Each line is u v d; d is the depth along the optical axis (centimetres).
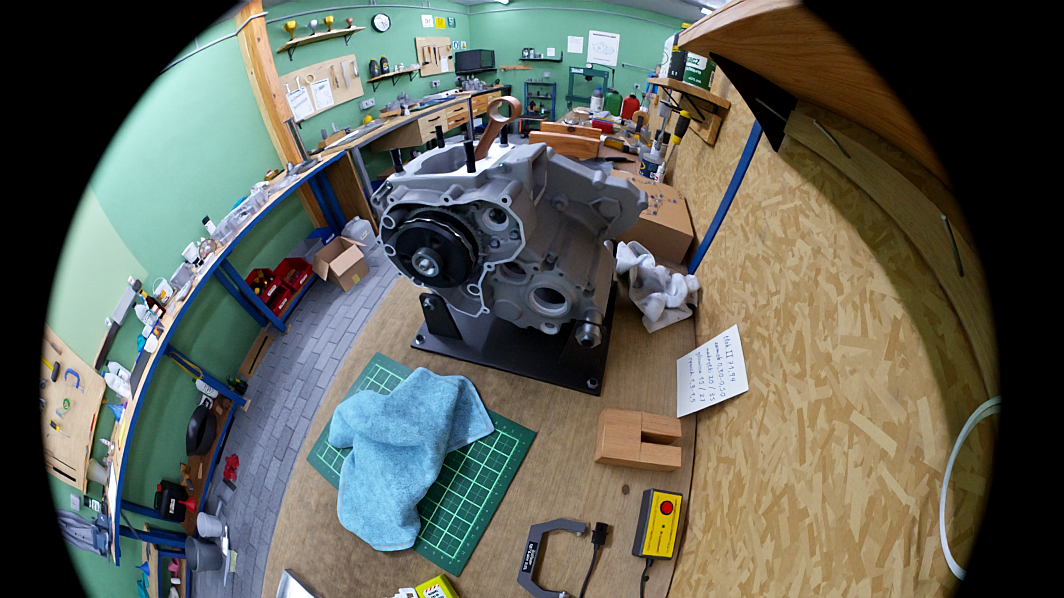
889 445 6.3
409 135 171.7
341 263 148.5
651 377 41.3
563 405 39.5
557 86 247.0
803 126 8.7
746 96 12.1
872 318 8.6
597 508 33.4
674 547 28.1
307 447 36.5
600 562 30.4
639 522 31.5
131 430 33.9
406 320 46.4
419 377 37.7
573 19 127.6
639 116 99.4
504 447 36.8
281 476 114.4
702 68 20.7
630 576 29.3
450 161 27.5
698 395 35.2
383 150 187.2
